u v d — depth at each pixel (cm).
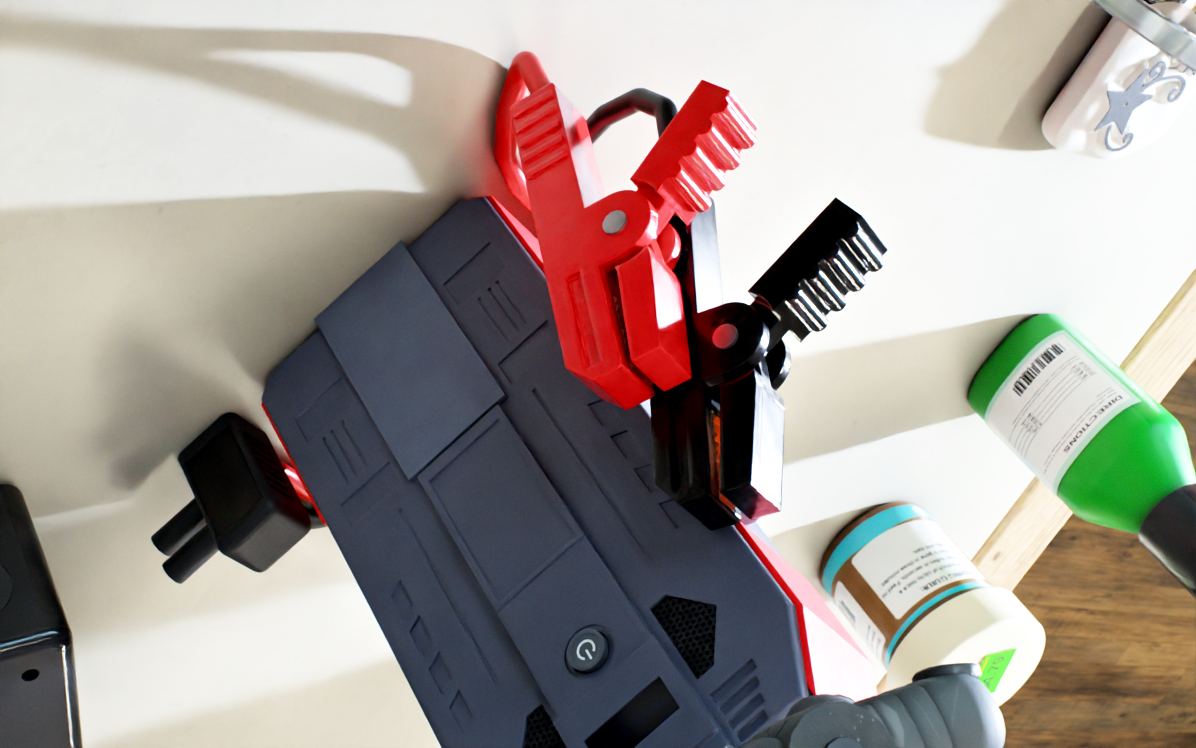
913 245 61.5
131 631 55.5
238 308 49.3
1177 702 325.0
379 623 44.4
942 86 57.0
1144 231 67.4
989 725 24.3
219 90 44.6
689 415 40.0
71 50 42.2
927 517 70.9
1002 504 75.3
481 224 49.3
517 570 42.6
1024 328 67.0
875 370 65.1
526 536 42.9
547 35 48.3
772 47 52.5
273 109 45.7
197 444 51.4
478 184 50.5
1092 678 302.8
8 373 47.2
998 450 72.4
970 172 60.4
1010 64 57.9
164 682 57.7
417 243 50.3
